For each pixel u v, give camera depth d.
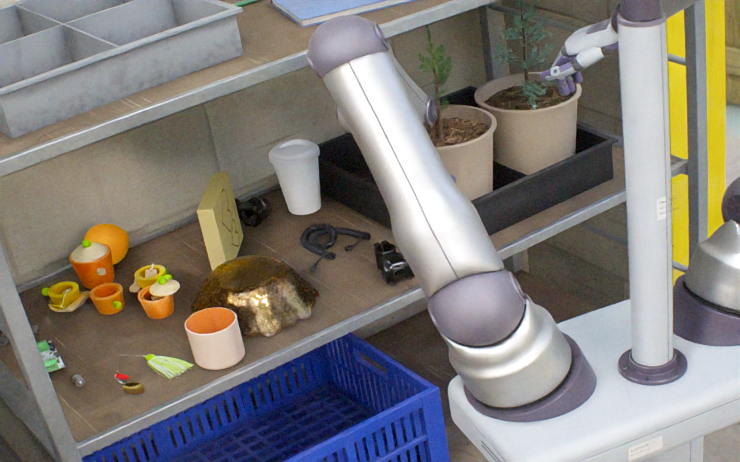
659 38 1.345
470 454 2.409
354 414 2.544
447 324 1.480
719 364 1.602
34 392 1.652
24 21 1.921
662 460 1.637
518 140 2.231
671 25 2.387
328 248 2.215
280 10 1.952
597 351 1.663
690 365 1.608
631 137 1.417
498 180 2.279
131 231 2.428
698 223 2.383
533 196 2.225
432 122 1.801
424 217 1.465
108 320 2.092
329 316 2.024
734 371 1.584
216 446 2.499
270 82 2.487
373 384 2.469
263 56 1.778
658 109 1.389
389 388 2.416
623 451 1.524
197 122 2.423
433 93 2.748
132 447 2.629
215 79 1.720
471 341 1.486
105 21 1.836
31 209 2.281
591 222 2.860
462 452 2.418
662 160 1.427
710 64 2.502
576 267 2.985
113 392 1.899
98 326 2.078
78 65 1.629
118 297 2.096
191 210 2.493
